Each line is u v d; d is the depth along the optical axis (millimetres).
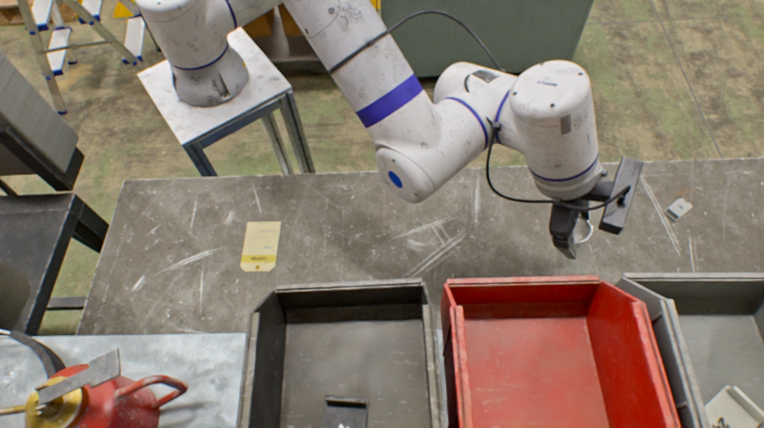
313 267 1018
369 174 1129
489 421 454
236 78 1245
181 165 2272
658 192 1057
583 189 708
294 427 462
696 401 344
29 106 991
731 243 987
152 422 465
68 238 1103
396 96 636
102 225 1232
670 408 343
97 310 1000
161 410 485
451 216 1059
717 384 457
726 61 2388
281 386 477
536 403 459
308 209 1091
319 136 2308
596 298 466
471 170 1117
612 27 2558
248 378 372
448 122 674
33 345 489
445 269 998
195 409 483
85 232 1198
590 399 458
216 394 489
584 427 446
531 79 627
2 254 1058
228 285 1010
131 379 471
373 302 503
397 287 469
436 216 1062
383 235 1046
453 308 390
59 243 1074
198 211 1107
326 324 511
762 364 464
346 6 605
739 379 458
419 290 477
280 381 474
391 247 1031
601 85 2360
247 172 2227
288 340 504
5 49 2778
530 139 642
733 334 479
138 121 2430
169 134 2373
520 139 666
